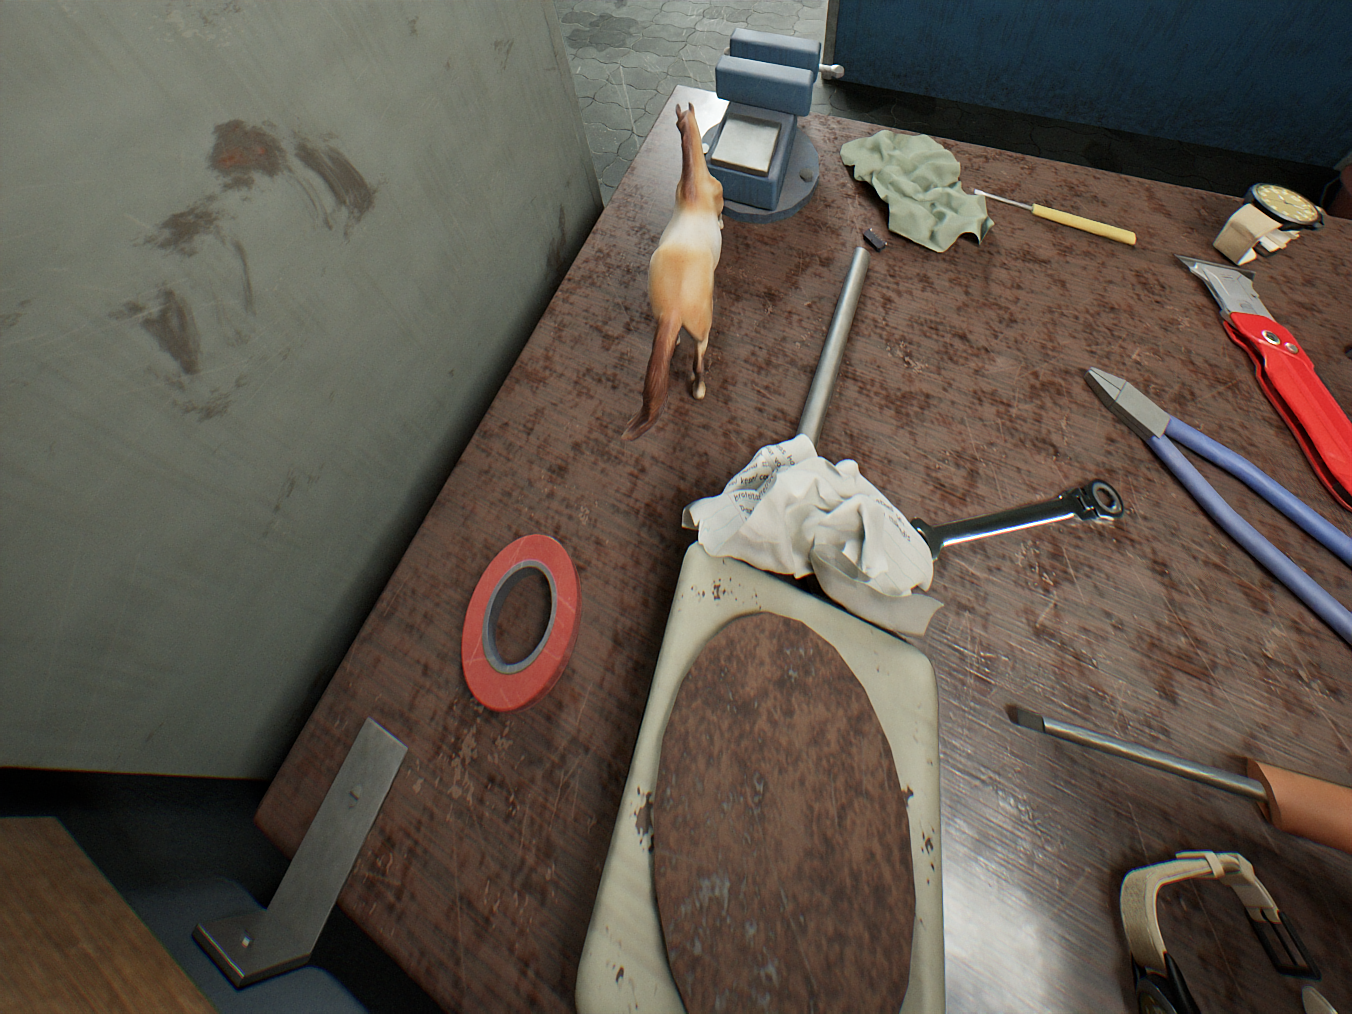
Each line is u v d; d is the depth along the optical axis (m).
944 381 0.406
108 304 0.220
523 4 0.460
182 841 0.252
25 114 0.191
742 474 0.342
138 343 0.231
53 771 0.244
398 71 0.344
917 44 1.794
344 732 0.280
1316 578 0.309
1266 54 1.433
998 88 1.775
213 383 0.263
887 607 0.274
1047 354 0.418
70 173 0.204
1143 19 1.496
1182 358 0.410
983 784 0.257
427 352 0.404
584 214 0.626
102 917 0.162
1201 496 0.334
